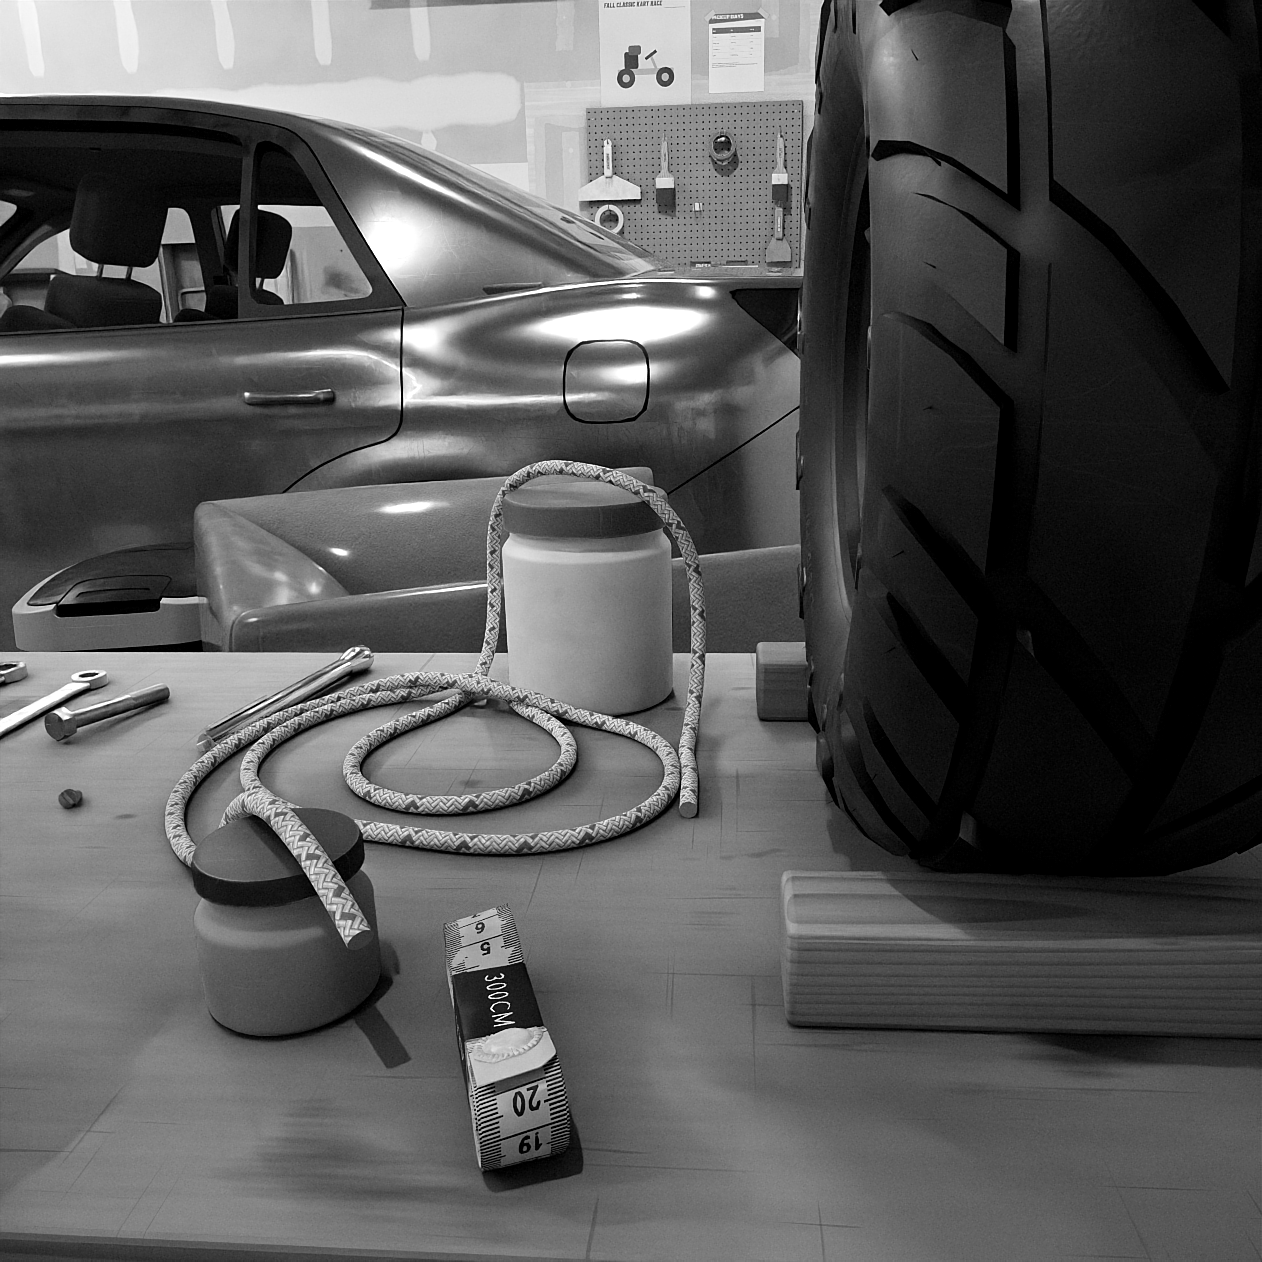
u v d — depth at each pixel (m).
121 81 4.444
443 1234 0.243
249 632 0.886
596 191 4.375
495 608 0.610
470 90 4.353
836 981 0.305
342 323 1.940
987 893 0.319
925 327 0.246
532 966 0.344
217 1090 0.291
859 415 0.471
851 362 0.469
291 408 1.954
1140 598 0.237
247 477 1.991
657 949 0.352
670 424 1.915
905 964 0.302
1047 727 0.262
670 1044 0.305
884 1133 0.270
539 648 0.551
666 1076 0.292
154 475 2.001
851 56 0.344
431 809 0.449
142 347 1.962
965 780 0.298
